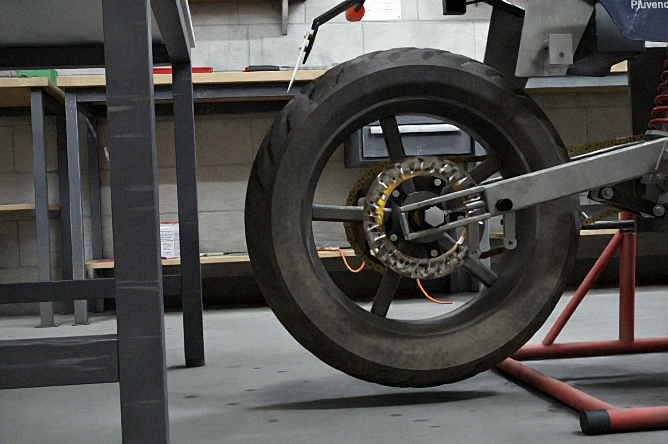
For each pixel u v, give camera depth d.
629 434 1.383
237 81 3.410
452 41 4.111
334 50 4.052
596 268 2.115
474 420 1.524
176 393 1.895
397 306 3.558
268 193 1.621
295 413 1.643
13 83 3.319
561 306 3.286
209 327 3.110
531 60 1.630
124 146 0.982
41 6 1.812
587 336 2.476
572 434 1.399
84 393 1.943
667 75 1.781
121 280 0.981
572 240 1.684
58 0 1.771
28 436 1.552
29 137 3.907
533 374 1.758
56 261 3.919
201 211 3.987
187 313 2.237
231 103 3.948
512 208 1.584
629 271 2.117
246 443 1.434
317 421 1.569
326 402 1.731
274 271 1.625
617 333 2.509
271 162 1.635
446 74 1.651
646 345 2.144
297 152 1.621
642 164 1.610
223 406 1.736
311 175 1.643
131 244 0.983
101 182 3.940
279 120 1.666
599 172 1.602
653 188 1.773
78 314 3.383
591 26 1.701
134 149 0.983
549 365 2.036
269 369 2.154
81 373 0.977
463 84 1.655
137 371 0.983
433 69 1.647
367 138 3.525
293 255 1.621
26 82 3.324
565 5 1.637
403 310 3.393
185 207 2.237
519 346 1.693
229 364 2.260
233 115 4.003
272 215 1.615
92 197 3.878
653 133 1.768
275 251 1.615
